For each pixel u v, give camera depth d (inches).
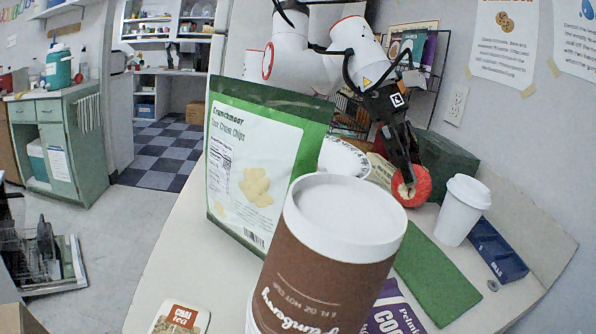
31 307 20.85
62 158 43.80
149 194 67.42
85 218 49.87
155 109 125.90
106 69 52.97
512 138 13.74
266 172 7.32
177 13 113.20
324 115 6.29
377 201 4.68
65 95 38.15
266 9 35.31
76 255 36.29
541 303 7.75
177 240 9.66
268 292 4.22
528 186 11.82
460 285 8.77
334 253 3.18
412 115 29.42
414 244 11.53
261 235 8.31
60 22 39.91
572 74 6.58
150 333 5.44
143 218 57.32
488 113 16.53
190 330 5.98
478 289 8.66
